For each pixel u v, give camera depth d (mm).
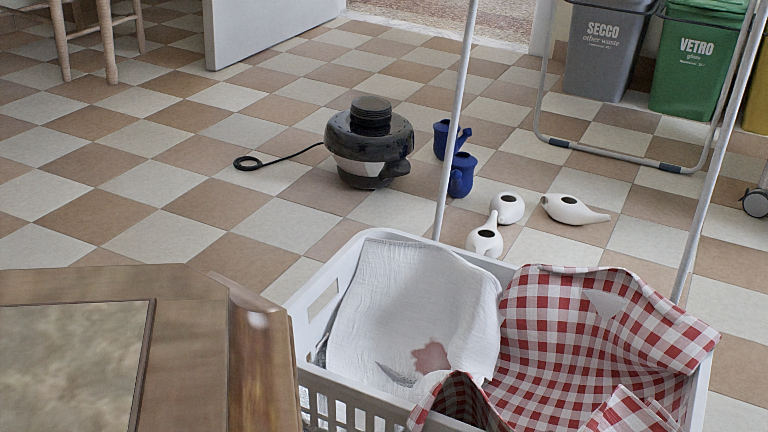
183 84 2553
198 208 1842
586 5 2490
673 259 1784
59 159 2017
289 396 632
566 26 2994
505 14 3636
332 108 2458
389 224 1836
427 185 2029
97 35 2942
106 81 2528
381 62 2893
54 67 2608
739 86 1173
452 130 1381
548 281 1225
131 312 634
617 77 2619
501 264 1274
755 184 2170
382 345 1268
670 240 1860
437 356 1274
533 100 2645
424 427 988
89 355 585
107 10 2380
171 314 645
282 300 1542
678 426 961
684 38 2463
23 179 1909
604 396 1230
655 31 2860
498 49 3138
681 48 2481
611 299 1208
